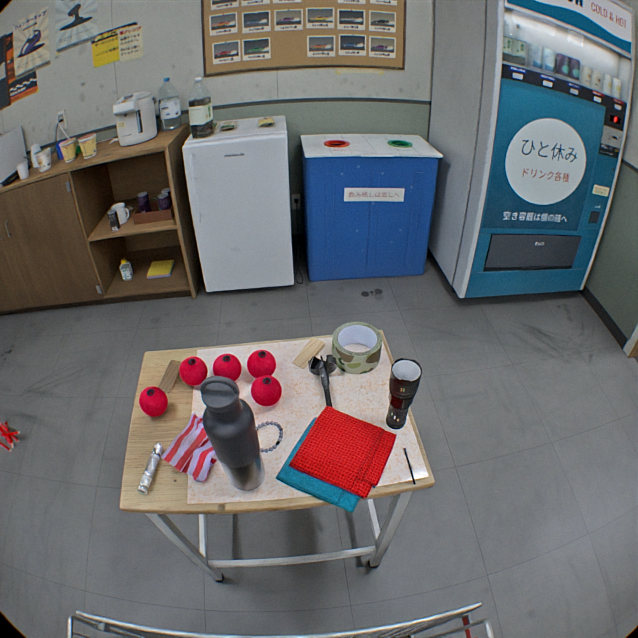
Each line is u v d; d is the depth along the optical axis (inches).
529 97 52.62
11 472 46.93
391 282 87.63
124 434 56.50
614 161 60.20
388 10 64.82
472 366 68.30
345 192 75.29
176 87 71.18
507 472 51.48
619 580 33.20
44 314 79.48
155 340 73.47
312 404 30.50
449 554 42.64
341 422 28.01
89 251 72.46
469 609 18.06
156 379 32.08
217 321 77.83
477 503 48.14
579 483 47.96
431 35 69.15
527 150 58.92
